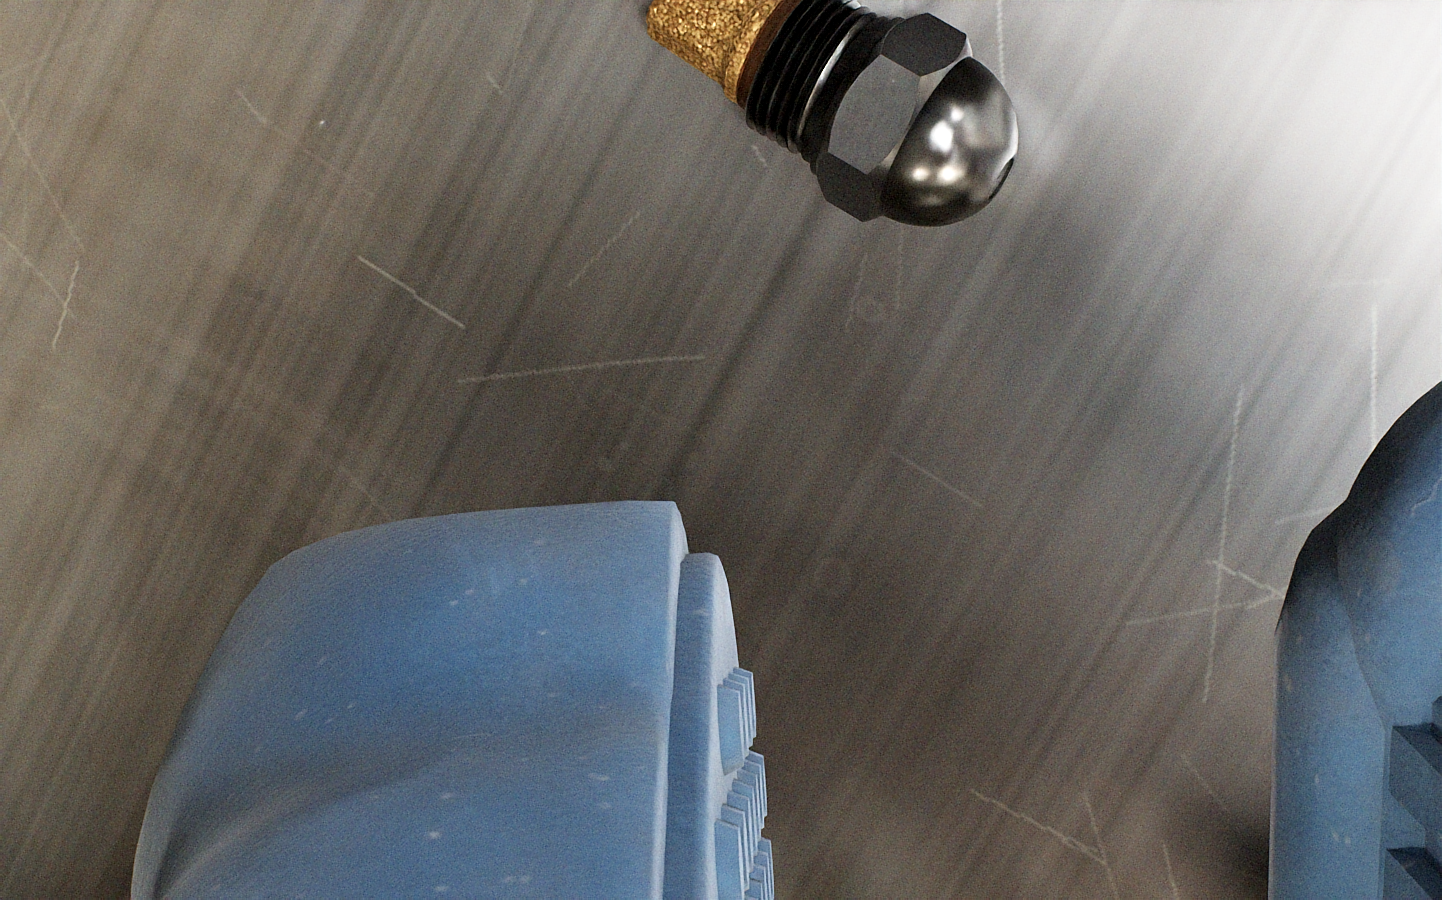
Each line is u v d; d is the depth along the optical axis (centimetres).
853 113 21.0
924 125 20.9
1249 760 22.2
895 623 23.0
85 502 25.3
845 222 22.8
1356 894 8.6
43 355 25.3
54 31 25.0
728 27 21.6
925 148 20.9
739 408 23.2
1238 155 21.7
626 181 23.4
